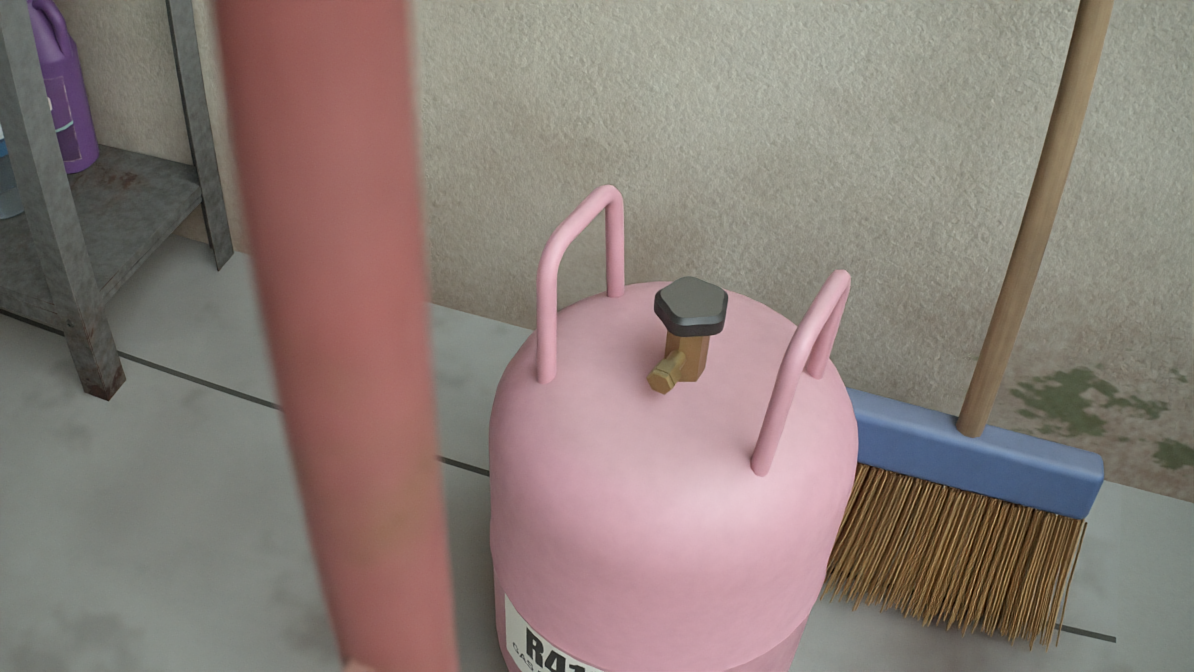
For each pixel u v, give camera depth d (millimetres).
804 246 1023
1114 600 961
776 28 894
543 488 658
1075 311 962
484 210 1125
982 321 1006
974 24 829
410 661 207
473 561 986
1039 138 870
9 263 1078
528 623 750
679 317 643
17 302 1058
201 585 948
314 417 160
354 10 120
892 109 904
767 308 753
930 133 905
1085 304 953
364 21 122
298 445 169
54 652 880
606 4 932
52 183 934
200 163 1168
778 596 686
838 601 951
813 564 696
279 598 945
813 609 959
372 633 199
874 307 1040
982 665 913
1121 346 966
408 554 186
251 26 118
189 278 1253
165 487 1027
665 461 642
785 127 951
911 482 869
